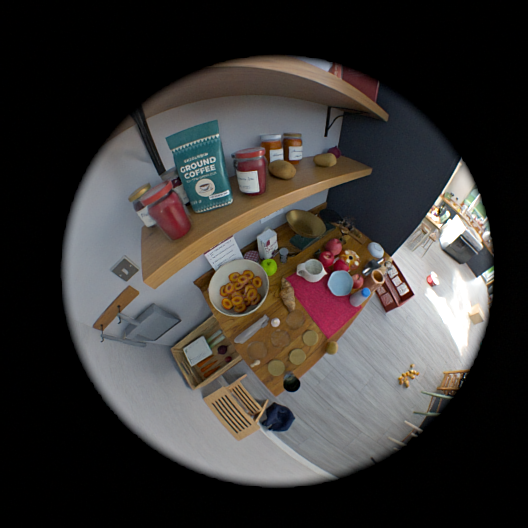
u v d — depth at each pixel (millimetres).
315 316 559
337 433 734
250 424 566
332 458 545
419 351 1056
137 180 199
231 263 596
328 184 378
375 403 854
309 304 587
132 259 313
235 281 609
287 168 310
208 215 271
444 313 1234
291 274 670
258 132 317
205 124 142
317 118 363
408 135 249
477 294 1221
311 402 967
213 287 554
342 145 531
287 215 658
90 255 178
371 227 734
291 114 309
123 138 99
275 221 718
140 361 424
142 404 248
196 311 764
